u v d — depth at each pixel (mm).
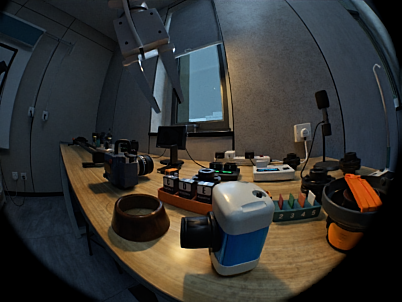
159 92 1059
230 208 58
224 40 740
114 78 1509
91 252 279
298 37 476
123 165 227
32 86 668
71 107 1226
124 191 210
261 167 312
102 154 361
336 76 334
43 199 502
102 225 88
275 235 72
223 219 57
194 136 711
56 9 701
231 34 721
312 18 410
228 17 763
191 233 61
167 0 1241
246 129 572
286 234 66
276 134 489
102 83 1725
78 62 1302
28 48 488
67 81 1163
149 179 315
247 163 459
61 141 969
